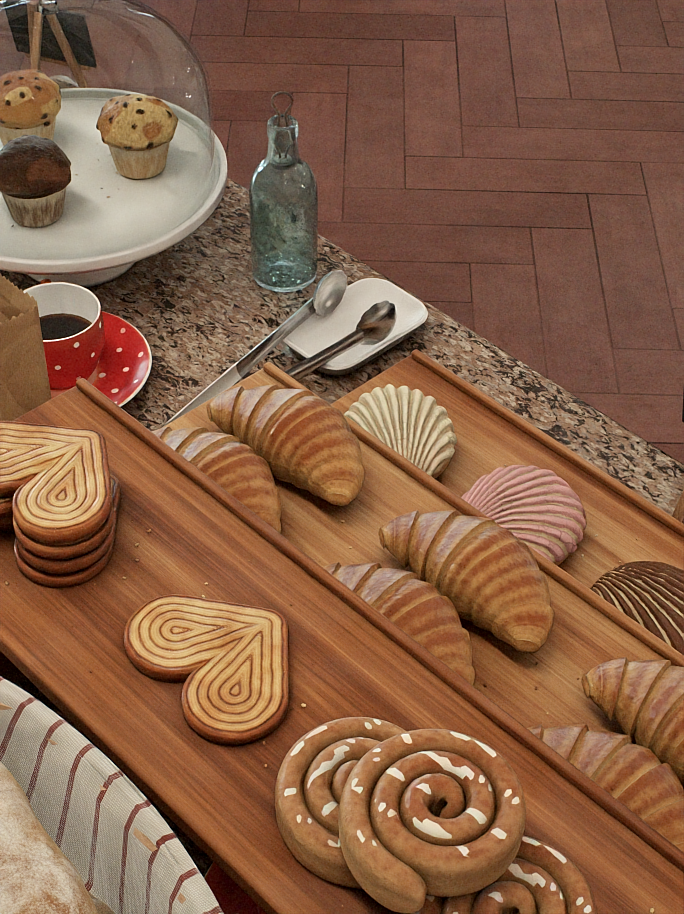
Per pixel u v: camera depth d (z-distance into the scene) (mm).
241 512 953
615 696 915
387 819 724
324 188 3201
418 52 3614
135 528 951
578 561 1154
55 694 861
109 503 900
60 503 896
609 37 3681
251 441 1079
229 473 1028
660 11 3779
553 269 3010
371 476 1102
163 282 1451
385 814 726
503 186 3215
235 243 1497
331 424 1068
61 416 1024
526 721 949
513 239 3080
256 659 864
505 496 1135
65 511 892
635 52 3630
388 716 851
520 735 835
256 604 908
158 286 1447
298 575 925
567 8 3782
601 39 3673
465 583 971
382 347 1354
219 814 804
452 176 3240
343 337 1383
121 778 799
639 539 1171
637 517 1188
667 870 783
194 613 889
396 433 1185
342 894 771
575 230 3106
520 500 1134
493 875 724
